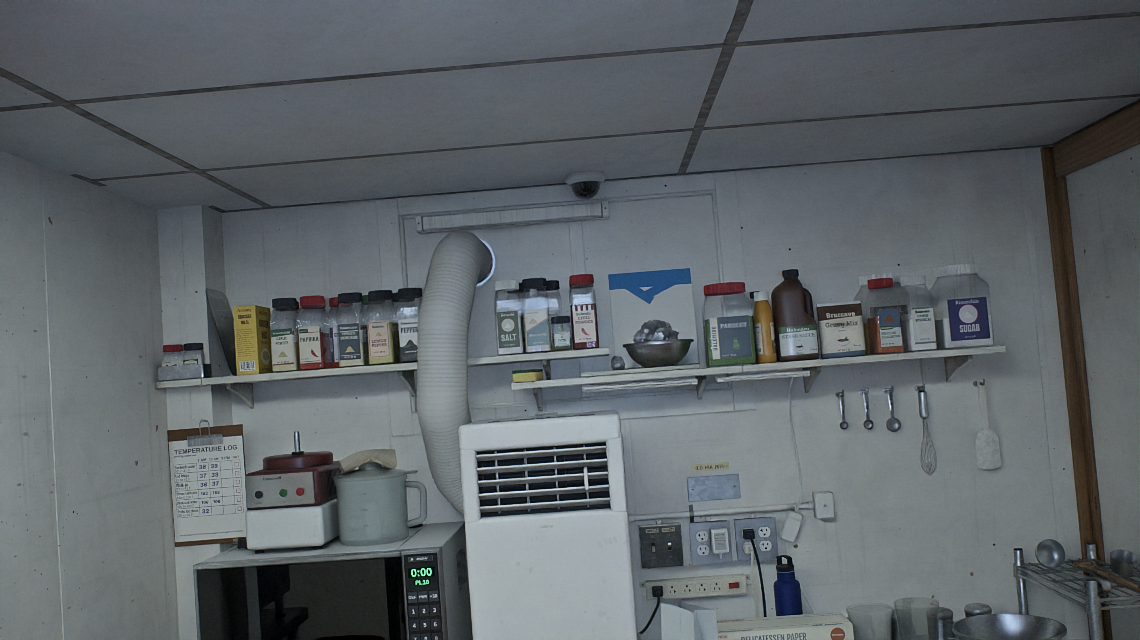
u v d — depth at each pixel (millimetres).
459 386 2558
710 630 2156
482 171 2639
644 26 1642
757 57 1859
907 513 2844
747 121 2345
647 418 2884
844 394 2869
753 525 2810
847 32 1751
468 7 1491
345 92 1873
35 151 2104
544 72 1849
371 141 2245
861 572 2838
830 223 2899
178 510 2754
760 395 2877
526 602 2292
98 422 2395
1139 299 2496
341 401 2916
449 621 2442
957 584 2828
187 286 2798
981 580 2826
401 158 2445
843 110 2303
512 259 2950
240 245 2953
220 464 2758
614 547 2293
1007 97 2288
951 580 2829
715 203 2914
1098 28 1822
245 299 2943
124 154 2200
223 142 2162
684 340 2665
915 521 2842
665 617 2240
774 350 2671
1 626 1946
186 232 2807
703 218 2938
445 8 1487
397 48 1649
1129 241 2522
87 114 1884
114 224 2554
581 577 2291
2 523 1979
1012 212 2884
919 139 2648
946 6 1642
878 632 2827
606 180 2919
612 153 2561
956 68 2016
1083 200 2746
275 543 2493
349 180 2631
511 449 2453
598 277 2938
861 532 2845
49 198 2250
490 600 2295
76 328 2326
